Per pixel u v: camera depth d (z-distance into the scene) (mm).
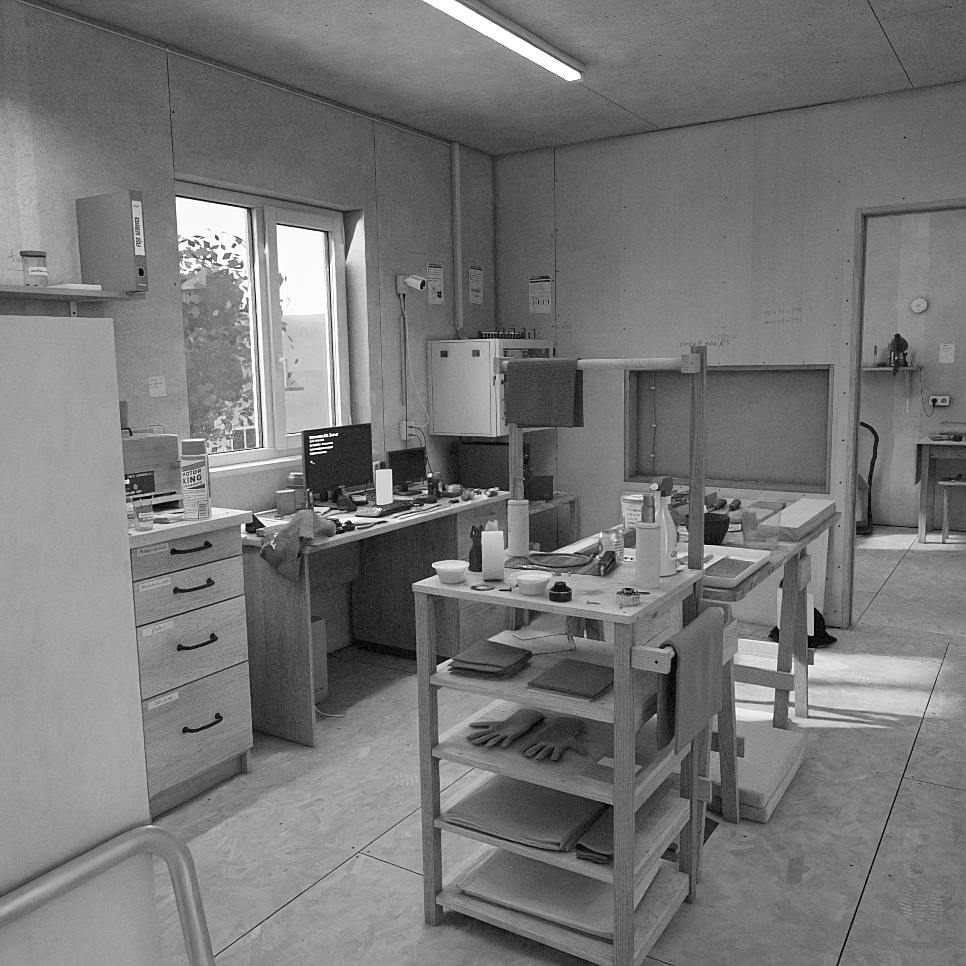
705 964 2030
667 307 4752
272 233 3910
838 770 2961
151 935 863
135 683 831
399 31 3196
